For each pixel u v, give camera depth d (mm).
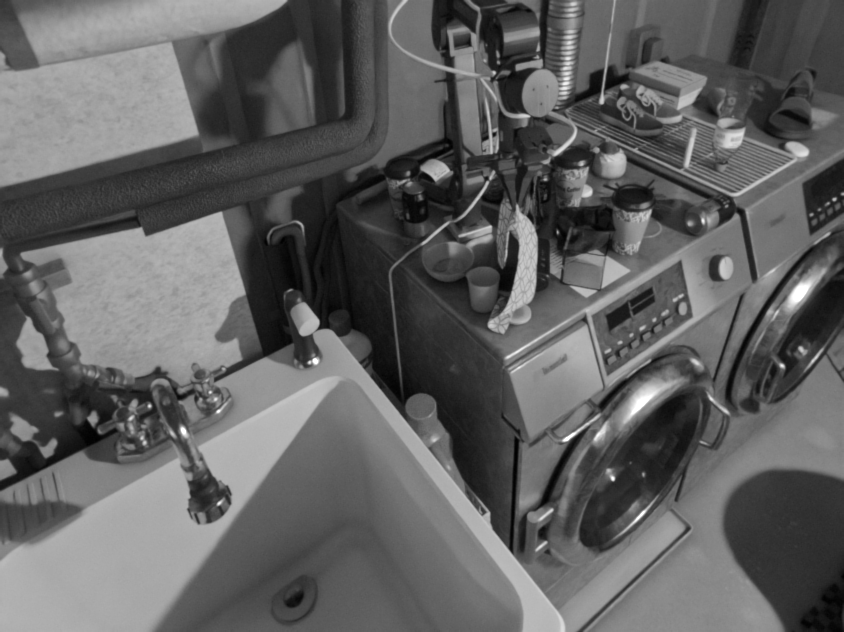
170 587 904
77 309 787
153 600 895
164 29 489
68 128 688
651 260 1220
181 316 880
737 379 1618
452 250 1252
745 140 1551
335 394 933
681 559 1806
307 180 763
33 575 764
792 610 1693
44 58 456
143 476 804
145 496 814
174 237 819
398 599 1004
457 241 1307
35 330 768
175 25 491
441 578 851
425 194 1271
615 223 1208
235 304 925
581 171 1305
